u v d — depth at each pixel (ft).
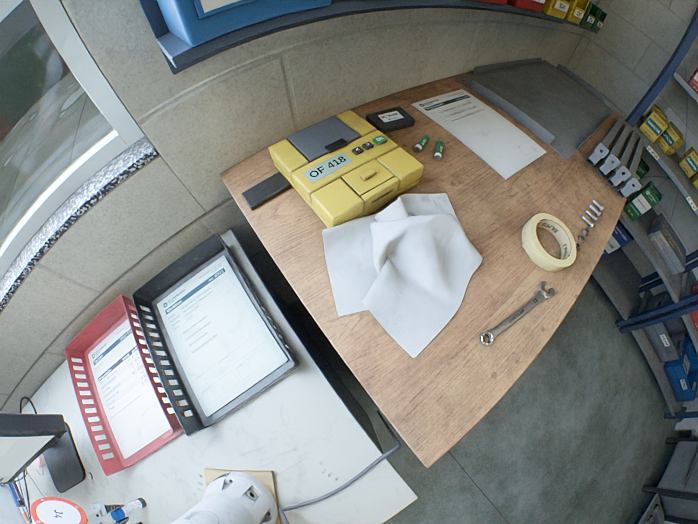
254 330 1.568
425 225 1.023
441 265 1.091
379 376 0.993
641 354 3.471
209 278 1.712
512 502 2.785
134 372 1.454
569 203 1.328
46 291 1.023
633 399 3.137
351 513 1.161
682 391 2.388
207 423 1.354
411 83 1.764
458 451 3.219
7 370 0.943
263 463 1.281
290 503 1.186
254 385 1.450
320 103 1.482
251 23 0.498
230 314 1.610
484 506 2.821
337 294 1.117
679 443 2.026
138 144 1.067
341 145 1.256
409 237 1.052
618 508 2.213
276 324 1.608
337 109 1.607
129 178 1.052
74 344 1.375
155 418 1.341
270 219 1.291
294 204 1.323
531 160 1.459
